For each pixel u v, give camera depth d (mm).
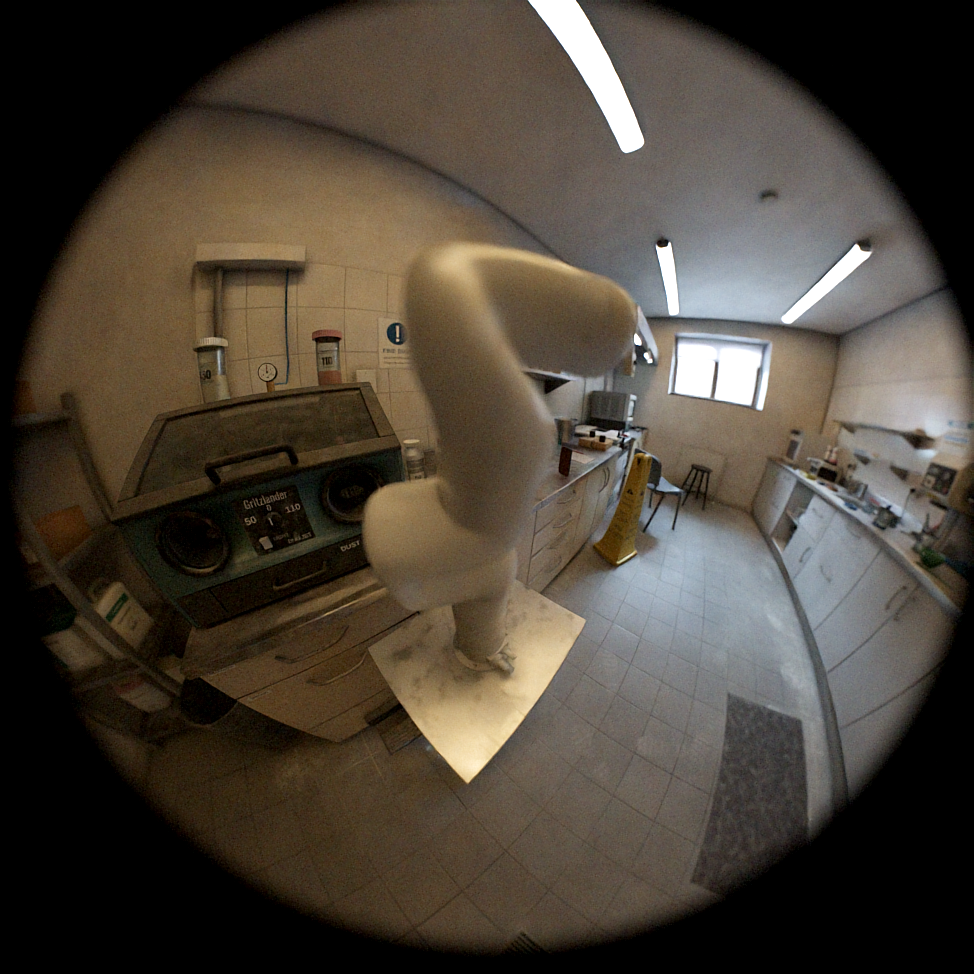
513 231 1090
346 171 376
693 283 1314
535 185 715
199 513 182
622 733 484
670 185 476
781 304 905
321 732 319
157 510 121
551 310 108
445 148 459
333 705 353
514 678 305
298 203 344
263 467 266
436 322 80
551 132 364
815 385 1064
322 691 328
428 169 573
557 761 427
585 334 120
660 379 2651
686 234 783
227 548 220
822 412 1058
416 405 1061
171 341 242
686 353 2396
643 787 256
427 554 150
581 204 817
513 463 115
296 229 398
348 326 709
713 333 1897
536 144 440
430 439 1179
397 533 144
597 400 2462
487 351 85
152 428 154
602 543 1675
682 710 491
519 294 101
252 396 339
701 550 1531
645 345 1764
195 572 172
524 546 865
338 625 355
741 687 456
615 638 952
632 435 2323
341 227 507
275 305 476
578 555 1666
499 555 182
